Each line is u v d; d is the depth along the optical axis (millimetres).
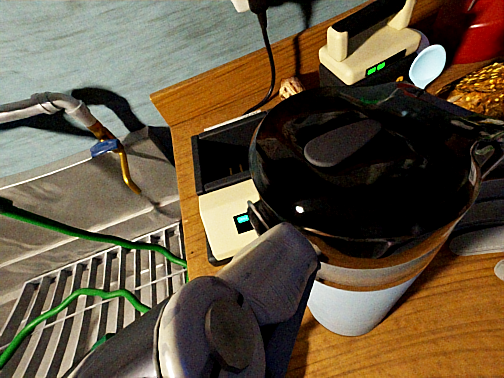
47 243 692
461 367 253
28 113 426
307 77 518
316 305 184
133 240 747
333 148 91
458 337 262
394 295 134
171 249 835
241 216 314
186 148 495
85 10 392
